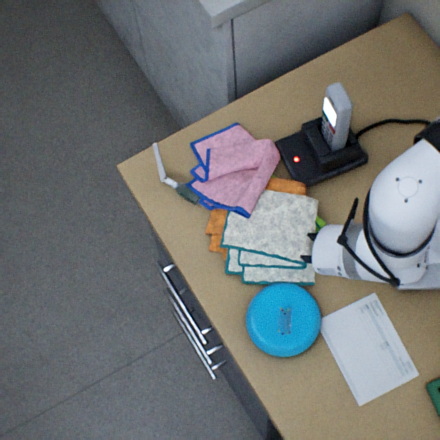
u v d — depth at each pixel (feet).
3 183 7.073
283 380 3.841
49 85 7.460
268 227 4.024
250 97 4.469
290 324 3.835
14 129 7.290
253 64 4.707
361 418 3.747
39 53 7.618
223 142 4.334
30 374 6.375
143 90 7.375
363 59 4.539
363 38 4.598
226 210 4.140
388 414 3.746
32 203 6.979
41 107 7.367
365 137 4.337
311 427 3.743
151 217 4.211
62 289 6.652
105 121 7.264
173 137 4.391
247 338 3.933
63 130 7.255
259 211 4.064
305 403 3.791
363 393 3.790
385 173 2.694
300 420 3.760
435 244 3.919
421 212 2.636
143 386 6.301
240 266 4.050
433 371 3.815
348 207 4.180
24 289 6.667
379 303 3.963
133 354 6.405
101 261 6.735
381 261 3.062
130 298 6.592
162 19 5.353
